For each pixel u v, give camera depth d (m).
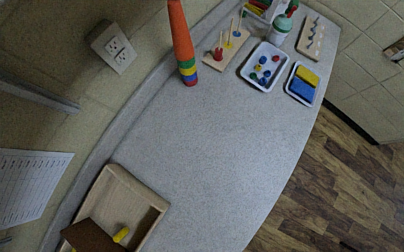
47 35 0.162
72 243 0.294
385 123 0.931
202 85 0.577
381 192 1.101
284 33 0.522
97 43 0.224
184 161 0.507
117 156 0.508
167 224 0.450
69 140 0.314
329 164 1.209
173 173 0.496
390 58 0.585
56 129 0.264
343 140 1.265
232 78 0.585
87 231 0.372
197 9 0.483
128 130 0.533
